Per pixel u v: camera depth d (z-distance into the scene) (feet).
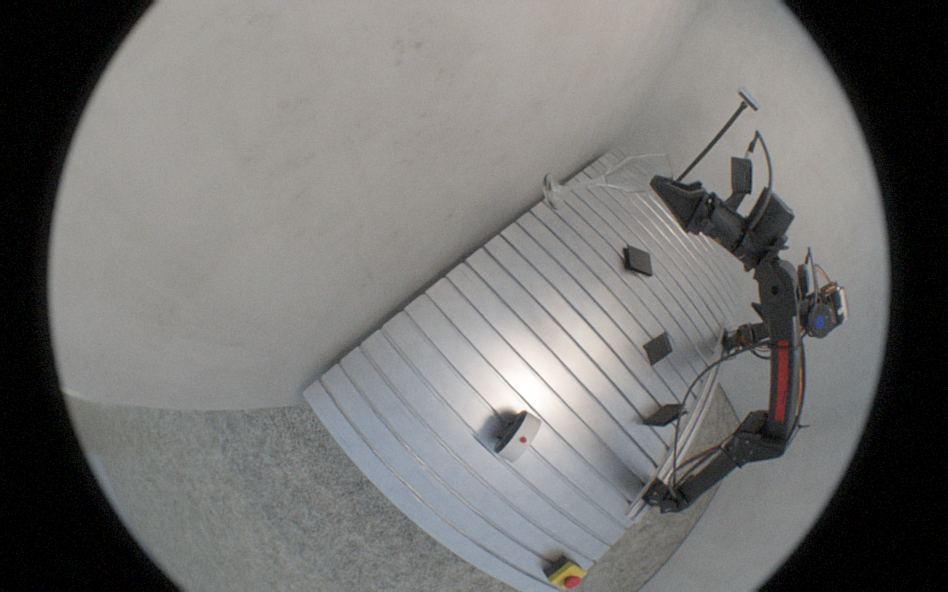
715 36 1.065
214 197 0.427
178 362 0.559
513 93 0.997
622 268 2.114
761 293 0.615
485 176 1.488
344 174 0.755
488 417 1.575
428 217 1.396
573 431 1.573
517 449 1.229
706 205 0.771
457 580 2.500
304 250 0.864
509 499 1.358
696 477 0.875
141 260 0.286
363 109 0.608
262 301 0.844
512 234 2.108
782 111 0.913
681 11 0.918
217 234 0.501
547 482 1.419
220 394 0.916
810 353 1.609
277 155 0.513
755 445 0.506
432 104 0.773
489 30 0.607
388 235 1.242
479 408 1.593
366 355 1.679
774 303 0.545
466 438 1.509
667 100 2.427
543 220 2.199
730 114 1.724
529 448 1.545
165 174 0.258
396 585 2.305
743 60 0.973
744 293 2.946
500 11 0.546
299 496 2.832
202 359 0.688
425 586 2.371
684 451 1.454
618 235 2.278
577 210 2.296
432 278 2.224
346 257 1.111
